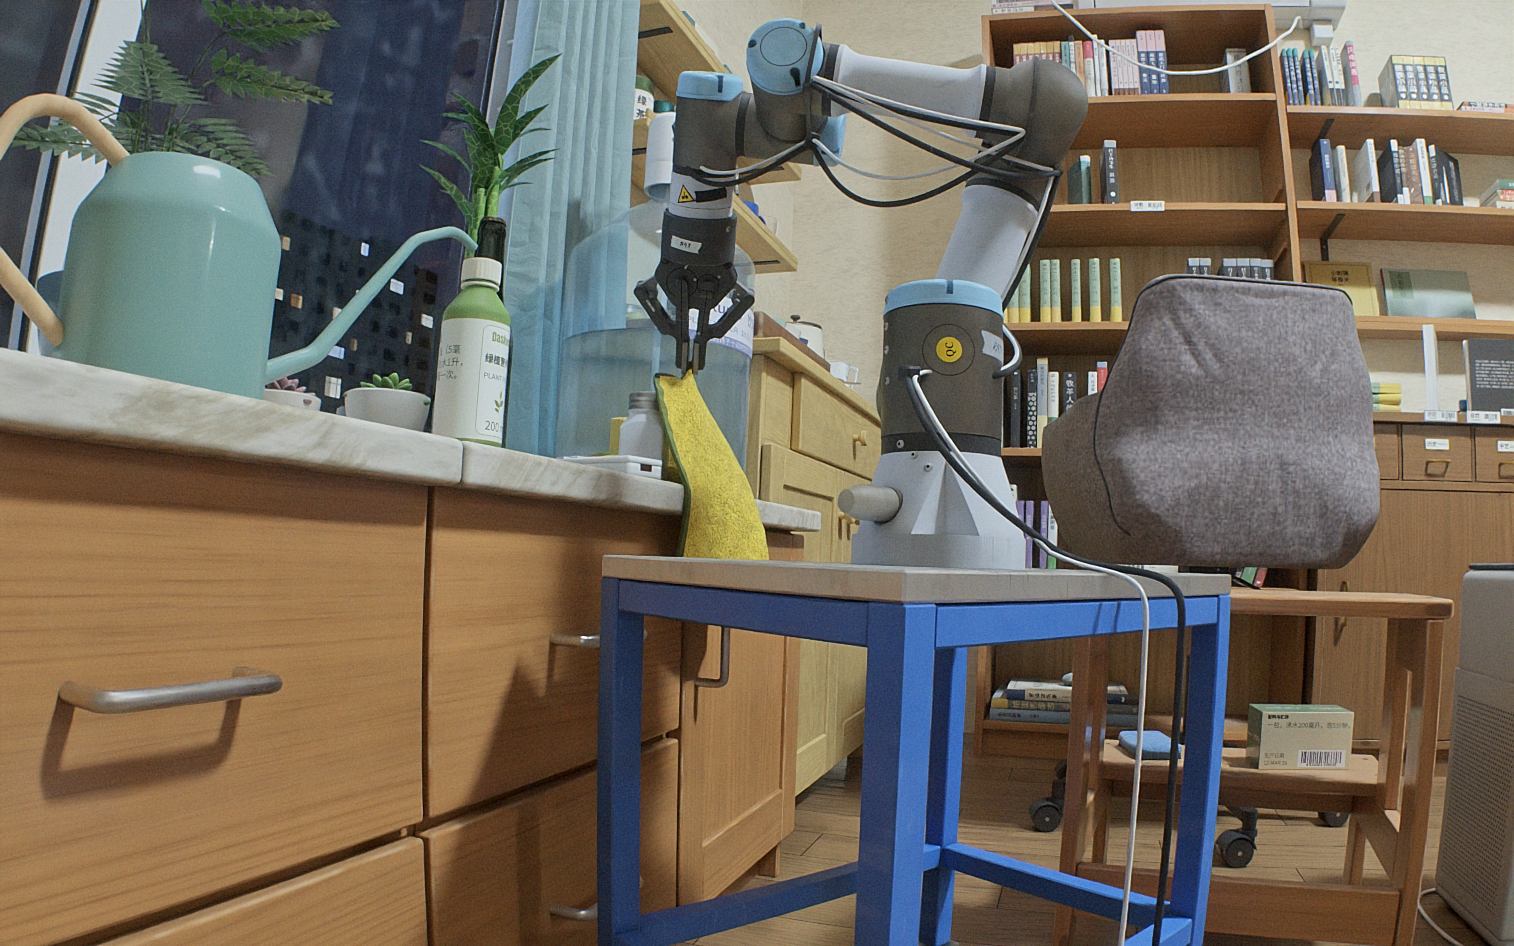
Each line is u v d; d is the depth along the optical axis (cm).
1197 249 233.8
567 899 69.8
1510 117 188.2
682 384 92.3
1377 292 218.8
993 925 110.7
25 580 29.1
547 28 124.7
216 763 38.4
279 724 42.5
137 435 32.1
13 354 26.5
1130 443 140.7
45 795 29.5
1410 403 215.0
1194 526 135.9
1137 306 142.1
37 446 29.6
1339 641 187.2
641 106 153.0
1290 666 199.9
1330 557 134.6
